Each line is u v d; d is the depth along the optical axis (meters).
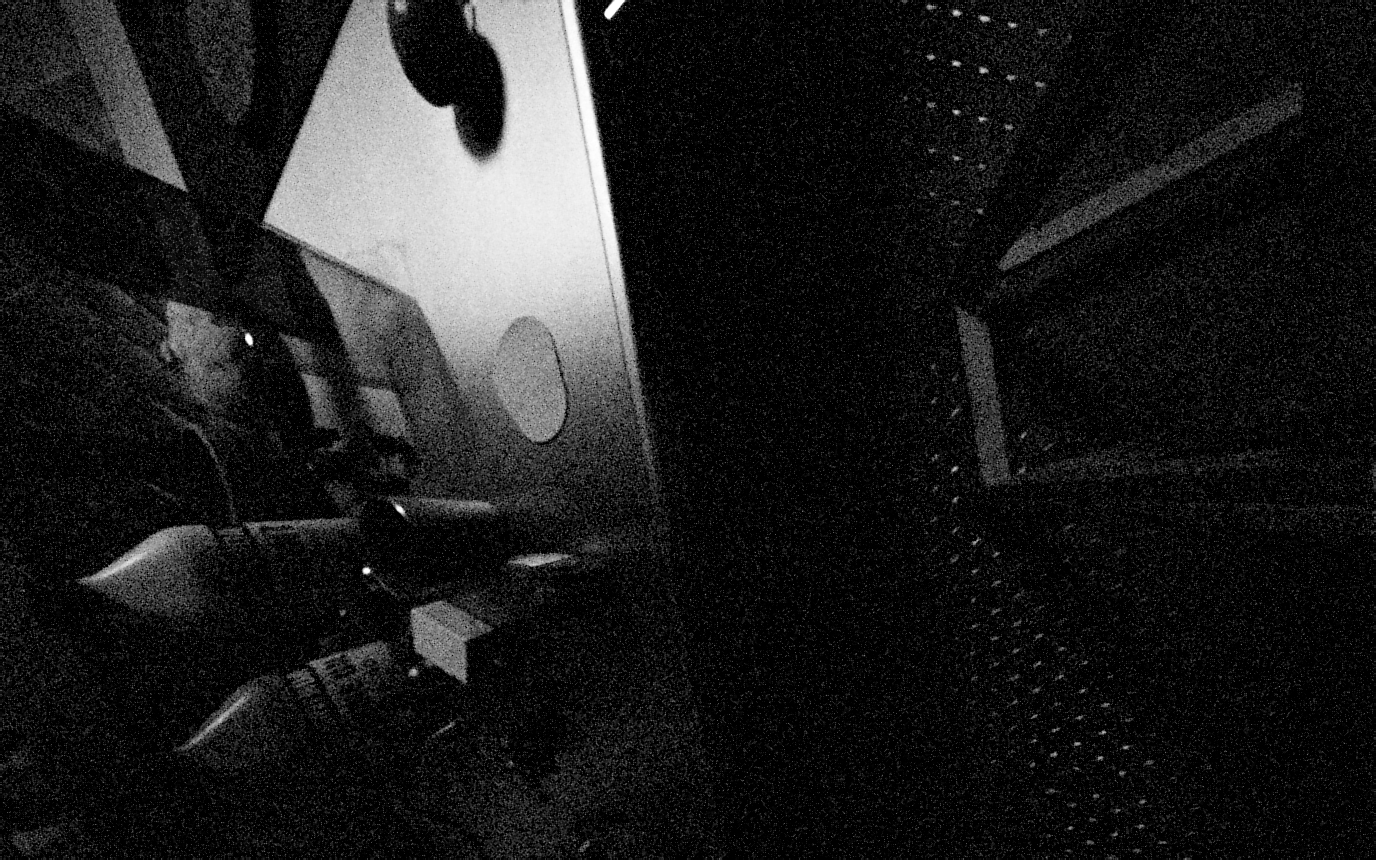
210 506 0.426
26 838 0.329
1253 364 0.560
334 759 0.607
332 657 0.393
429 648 0.372
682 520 0.243
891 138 0.672
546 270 0.229
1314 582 0.590
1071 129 0.336
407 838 0.697
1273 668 0.635
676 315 0.538
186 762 0.306
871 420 0.806
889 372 0.768
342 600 0.412
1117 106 0.552
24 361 0.393
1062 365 0.652
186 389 0.491
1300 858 0.685
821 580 0.953
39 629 0.311
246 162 0.339
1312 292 0.187
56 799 0.385
